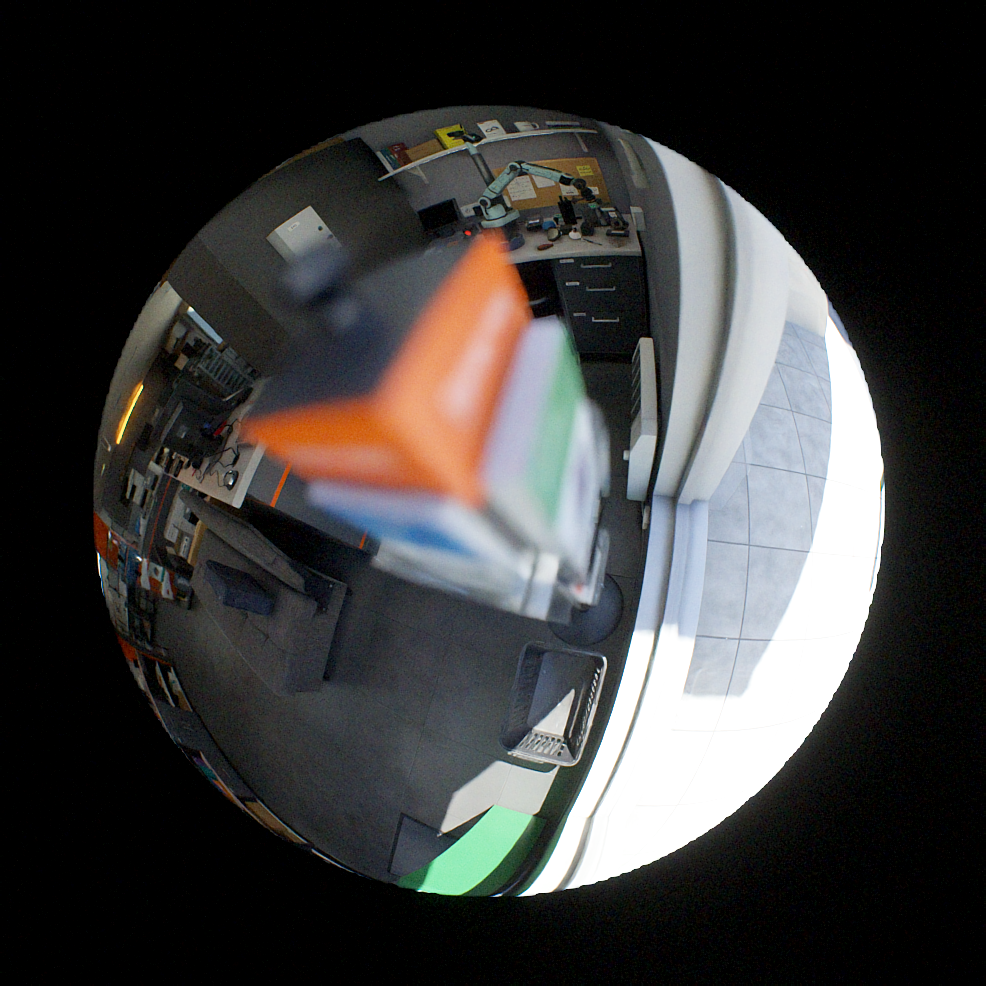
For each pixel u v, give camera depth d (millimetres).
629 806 579
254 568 1470
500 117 598
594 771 692
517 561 217
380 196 1121
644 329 1337
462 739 1143
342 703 1397
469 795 1002
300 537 2013
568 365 171
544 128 663
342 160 740
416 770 1125
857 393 827
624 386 1570
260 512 1906
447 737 1166
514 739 957
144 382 2855
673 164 138
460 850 553
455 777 1064
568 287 1258
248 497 1144
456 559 200
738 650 898
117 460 2504
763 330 326
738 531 1083
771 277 225
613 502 1354
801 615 803
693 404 566
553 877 264
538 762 1000
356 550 1768
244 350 1127
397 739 1225
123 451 2663
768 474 1099
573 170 955
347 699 1398
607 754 706
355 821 1022
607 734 738
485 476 130
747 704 772
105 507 2154
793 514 980
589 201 788
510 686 1188
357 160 823
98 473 1175
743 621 936
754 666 833
